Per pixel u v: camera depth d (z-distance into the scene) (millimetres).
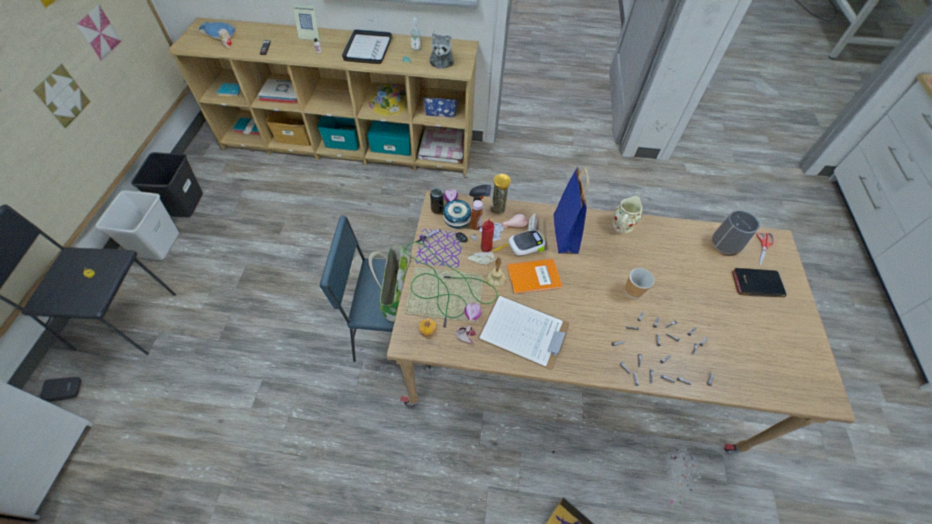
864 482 2276
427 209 2261
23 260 2416
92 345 2668
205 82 3277
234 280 2922
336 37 3012
